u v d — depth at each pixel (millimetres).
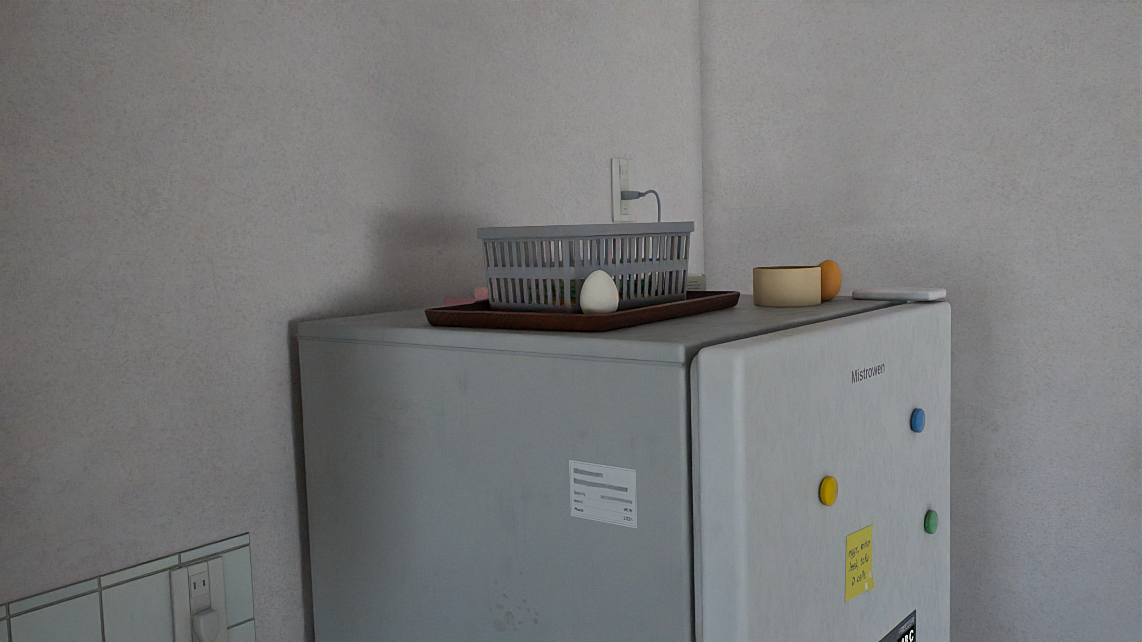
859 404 1152
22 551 1101
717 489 957
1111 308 1719
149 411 1211
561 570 1087
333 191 1414
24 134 1088
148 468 1212
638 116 1991
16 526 1095
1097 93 1703
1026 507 1834
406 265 1525
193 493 1260
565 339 1056
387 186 1491
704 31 2151
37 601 1111
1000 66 1793
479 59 1634
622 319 1113
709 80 2154
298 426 1381
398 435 1229
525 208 1735
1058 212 1757
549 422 1078
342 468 1302
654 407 993
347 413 1286
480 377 1135
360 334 1256
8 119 1075
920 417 1282
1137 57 1662
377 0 1464
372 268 1474
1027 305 1802
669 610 1004
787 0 2029
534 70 1741
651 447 1000
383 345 1231
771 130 2076
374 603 1287
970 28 1819
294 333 1370
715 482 958
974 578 1904
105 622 1172
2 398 1080
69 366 1134
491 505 1143
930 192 1889
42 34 1100
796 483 1030
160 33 1206
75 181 1133
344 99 1423
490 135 1660
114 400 1176
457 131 1600
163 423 1225
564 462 1071
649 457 1002
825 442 1082
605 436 1034
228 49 1278
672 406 980
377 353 1240
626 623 1039
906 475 1278
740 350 939
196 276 1253
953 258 1874
